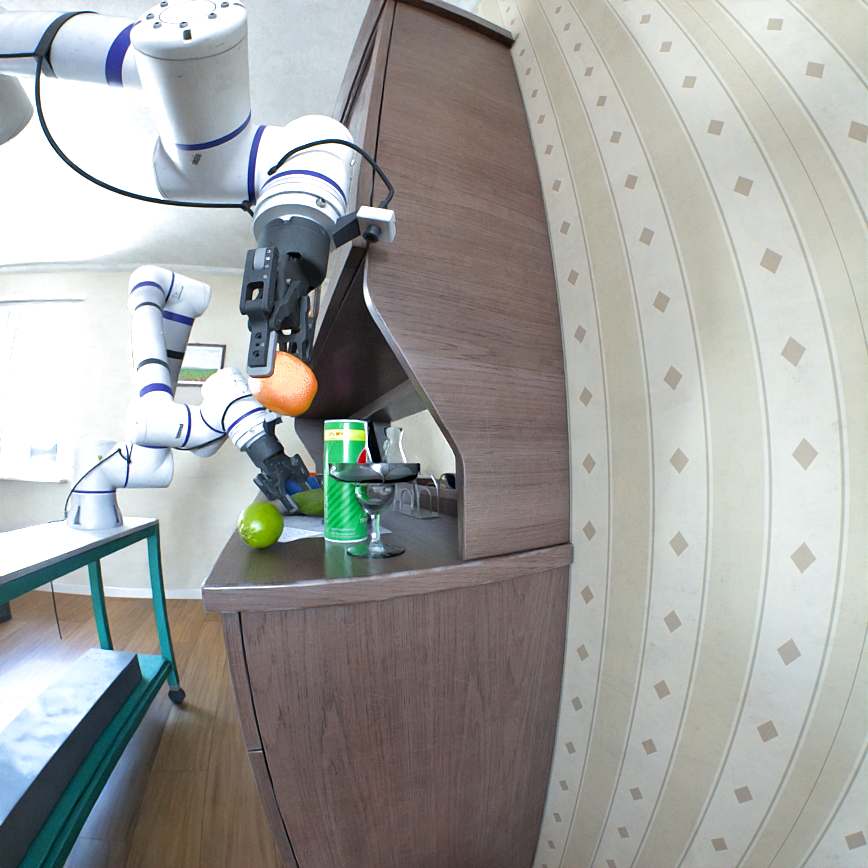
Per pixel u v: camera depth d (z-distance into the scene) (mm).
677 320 335
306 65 928
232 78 197
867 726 112
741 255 259
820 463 202
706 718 252
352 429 514
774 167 206
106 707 601
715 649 266
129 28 134
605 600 409
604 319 431
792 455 226
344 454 508
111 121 895
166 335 946
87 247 1701
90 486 815
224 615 290
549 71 474
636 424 388
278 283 284
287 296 286
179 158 254
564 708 441
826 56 112
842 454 185
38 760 302
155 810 493
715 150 257
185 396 2241
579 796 372
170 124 209
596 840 316
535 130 531
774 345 240
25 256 1519
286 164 298
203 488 2247
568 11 397
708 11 194
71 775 358
